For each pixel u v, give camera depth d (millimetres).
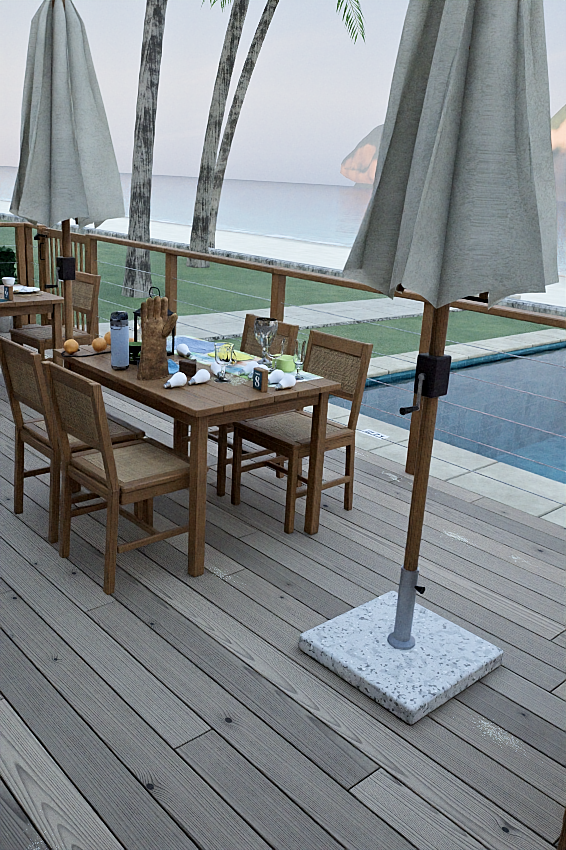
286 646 2728
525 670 2670
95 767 2124
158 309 3223
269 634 2794
